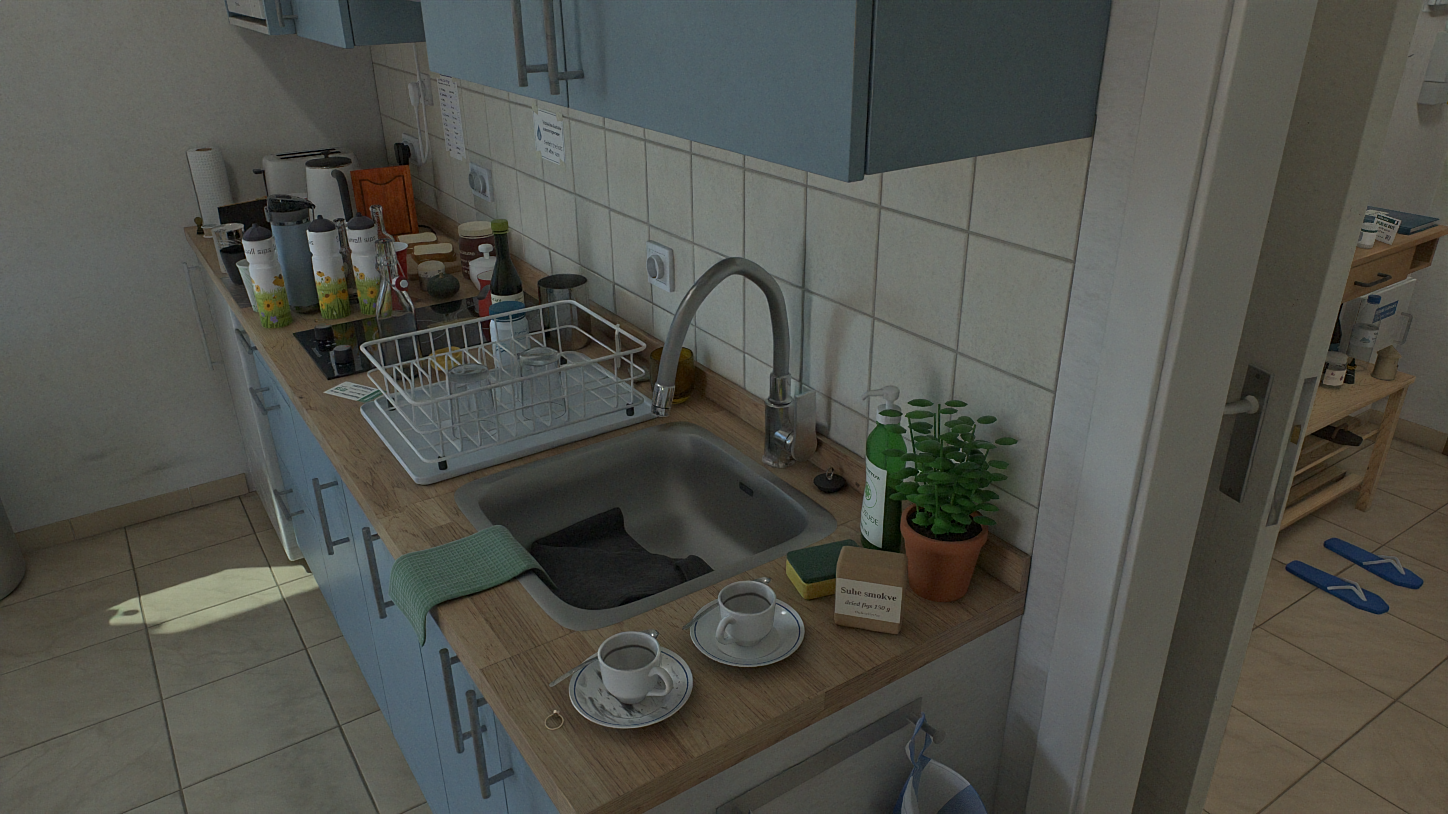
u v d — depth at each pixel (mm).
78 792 2094
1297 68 905
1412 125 2951
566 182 2041
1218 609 1482
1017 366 1136
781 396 1460
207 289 2840
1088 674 1146
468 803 1559
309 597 2716
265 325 2087
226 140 2853
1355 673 2378
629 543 1575
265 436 2633
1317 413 2640
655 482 1633
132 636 2571
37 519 2923
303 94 2925
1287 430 1318
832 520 1357
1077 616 1138
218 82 2791
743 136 931
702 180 1601
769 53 868
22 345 2748
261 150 2914
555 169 2071
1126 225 959
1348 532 2942
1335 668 2395
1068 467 1110
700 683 1063
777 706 1029
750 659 1081
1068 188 1018
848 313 1371
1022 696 1267
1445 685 2336
